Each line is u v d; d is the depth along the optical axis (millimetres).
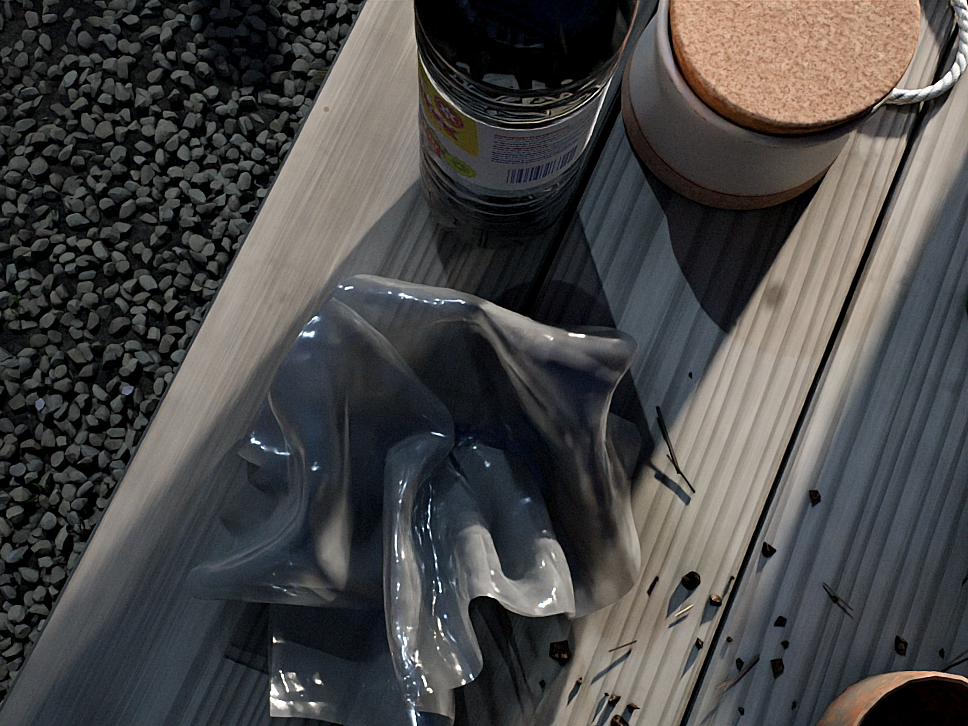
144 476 433
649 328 451
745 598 432
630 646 427
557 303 452
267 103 1381
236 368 442
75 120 1367
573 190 462
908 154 473
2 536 1265
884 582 435
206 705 418
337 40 1405
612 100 470
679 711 424
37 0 1391
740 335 452
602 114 468
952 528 440
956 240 463
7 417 1301
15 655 1242
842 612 433
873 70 389
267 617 425
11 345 1315
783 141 397
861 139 470
